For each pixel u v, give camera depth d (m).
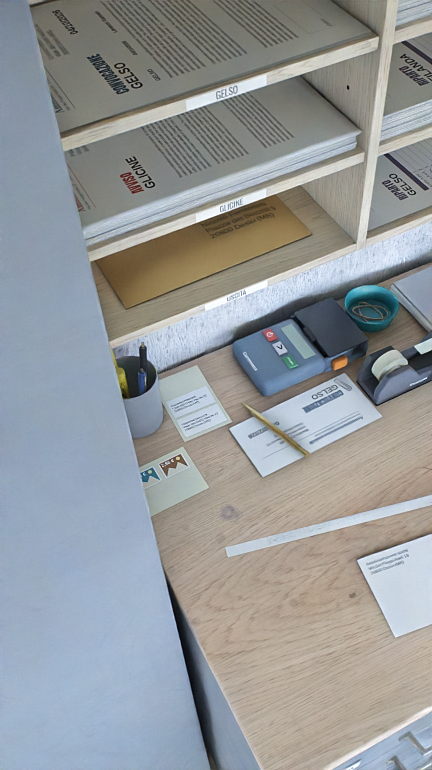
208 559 1.022
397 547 1.015
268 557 1.020
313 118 0.761
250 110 0.774
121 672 0.914
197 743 1.297
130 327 0.782
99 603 0.759
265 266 0.828
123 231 0.695
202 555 1.026
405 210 0.869
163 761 1.279
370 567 1.000
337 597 0.980
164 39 0.674
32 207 0.400
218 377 1.215
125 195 0.700
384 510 1.053
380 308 1.278
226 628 0.963
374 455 1.110
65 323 0.470
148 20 0.697
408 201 0.879
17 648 0.746
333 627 0.956
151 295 0.805
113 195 0.701
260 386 1.168
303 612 0.970
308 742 0.875
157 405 1.122
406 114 0.754
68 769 1.079
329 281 1.279
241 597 0.987
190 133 0.755
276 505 1.067
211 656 0.942
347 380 1.195
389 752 0.989
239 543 1.034
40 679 0.821
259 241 0.842
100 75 0.642
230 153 0.732
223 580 1.003
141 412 1.101
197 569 1.014
